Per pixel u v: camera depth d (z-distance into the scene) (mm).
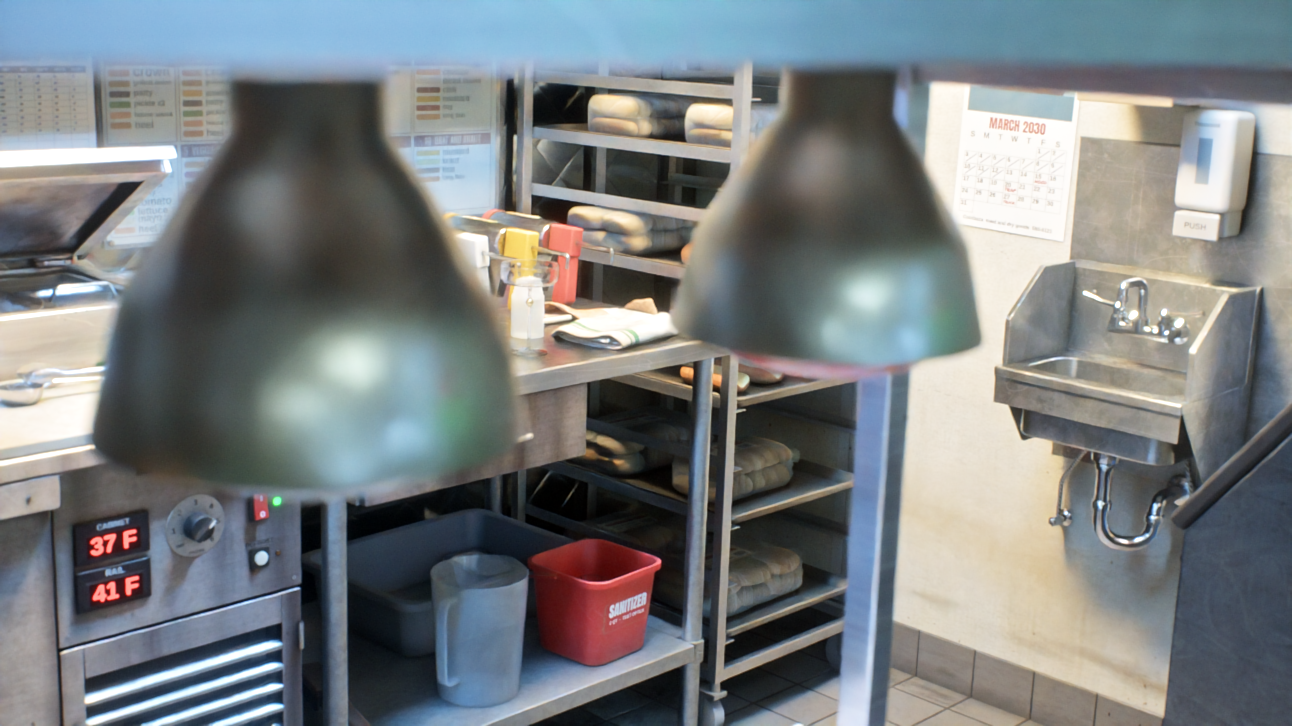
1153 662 3306
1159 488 3245
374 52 347
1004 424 3485
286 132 564
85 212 2692
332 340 541
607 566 3240
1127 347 3224
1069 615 3433
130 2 305
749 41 434
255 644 2452
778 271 771
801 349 765
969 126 3445
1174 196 3138
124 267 2954
